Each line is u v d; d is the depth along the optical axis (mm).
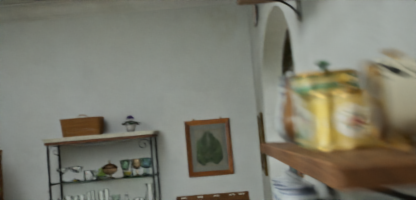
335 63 1452
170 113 5027
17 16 5106
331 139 854
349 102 843
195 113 5015
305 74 1051
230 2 5041
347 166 547
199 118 5011
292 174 1737
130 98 5053
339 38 1380
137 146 5026
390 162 545
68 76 5093
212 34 5046
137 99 5049
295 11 1947
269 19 3277
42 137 5075
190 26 5060
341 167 547
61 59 5105
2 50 5137
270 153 1363
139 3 5051
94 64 5087
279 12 3111
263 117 4186
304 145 1062
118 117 5049
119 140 4820
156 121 5029
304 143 1062
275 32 3543
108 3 5050
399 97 635
